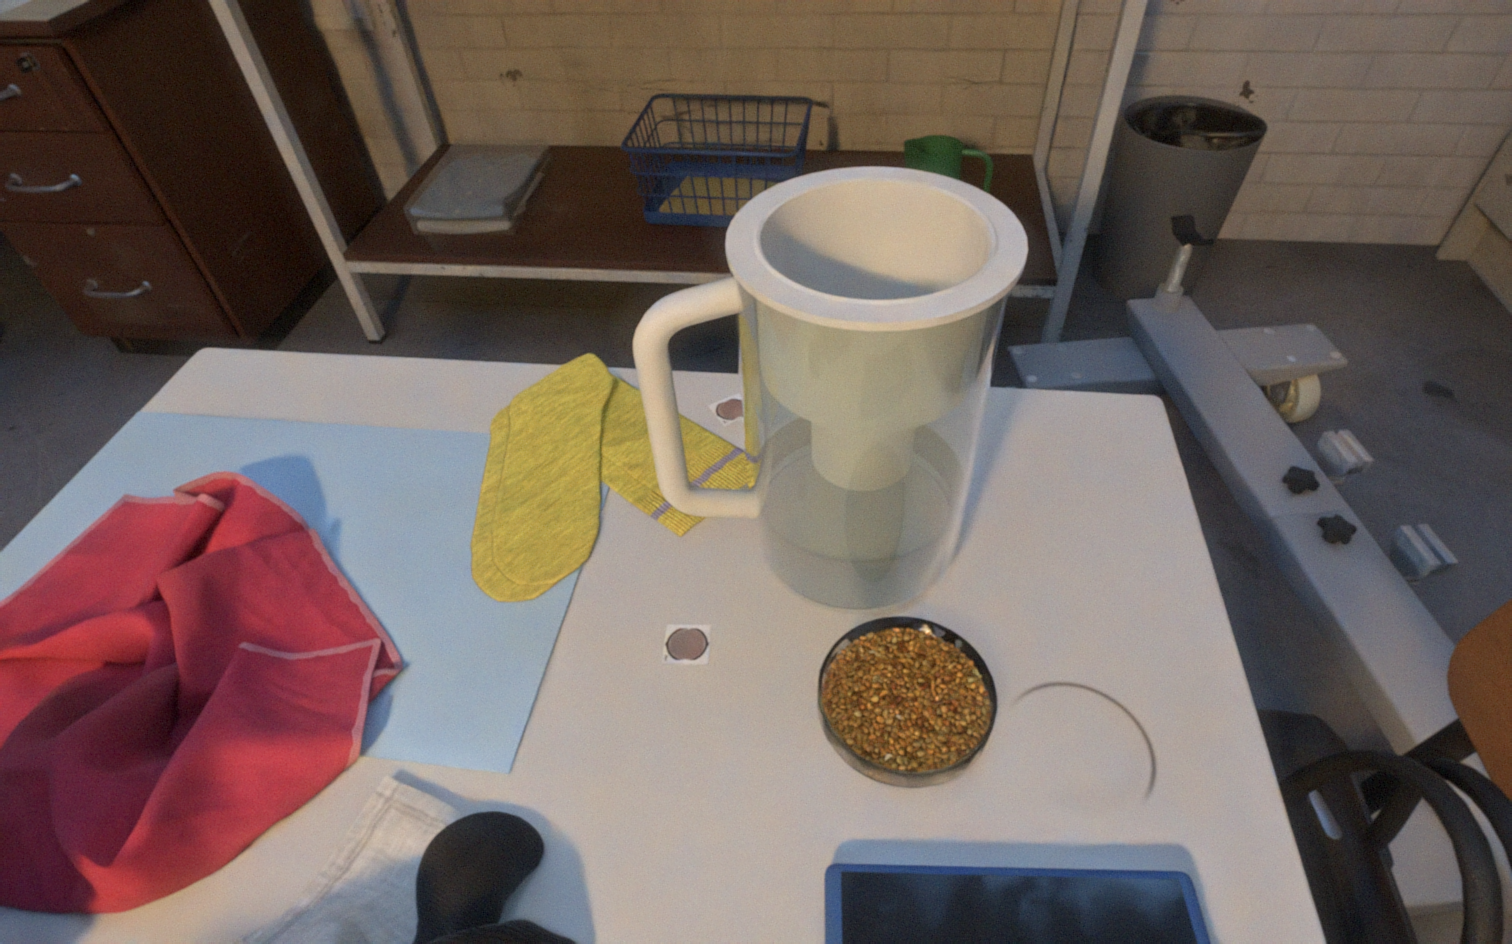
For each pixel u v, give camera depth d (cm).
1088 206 147.7
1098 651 44.5
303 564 49.4
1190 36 179.1
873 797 39.5
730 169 192.6
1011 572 48.4
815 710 42.8
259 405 61.9
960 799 39.3
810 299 33.0
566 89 205.4
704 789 40.1
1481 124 184.1
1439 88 180.0
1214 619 45.6
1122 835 37.8
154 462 57.7
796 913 36.1
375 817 39.4
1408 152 190.3
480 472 55.7
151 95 154.2
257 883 37.8
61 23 134.5
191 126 163.6
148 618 44.2
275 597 47.2
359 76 209.6
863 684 43.0
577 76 202.7
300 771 40.1
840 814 39.0
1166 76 185.5
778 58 193.7
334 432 59.1
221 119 170.9
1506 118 182.5
